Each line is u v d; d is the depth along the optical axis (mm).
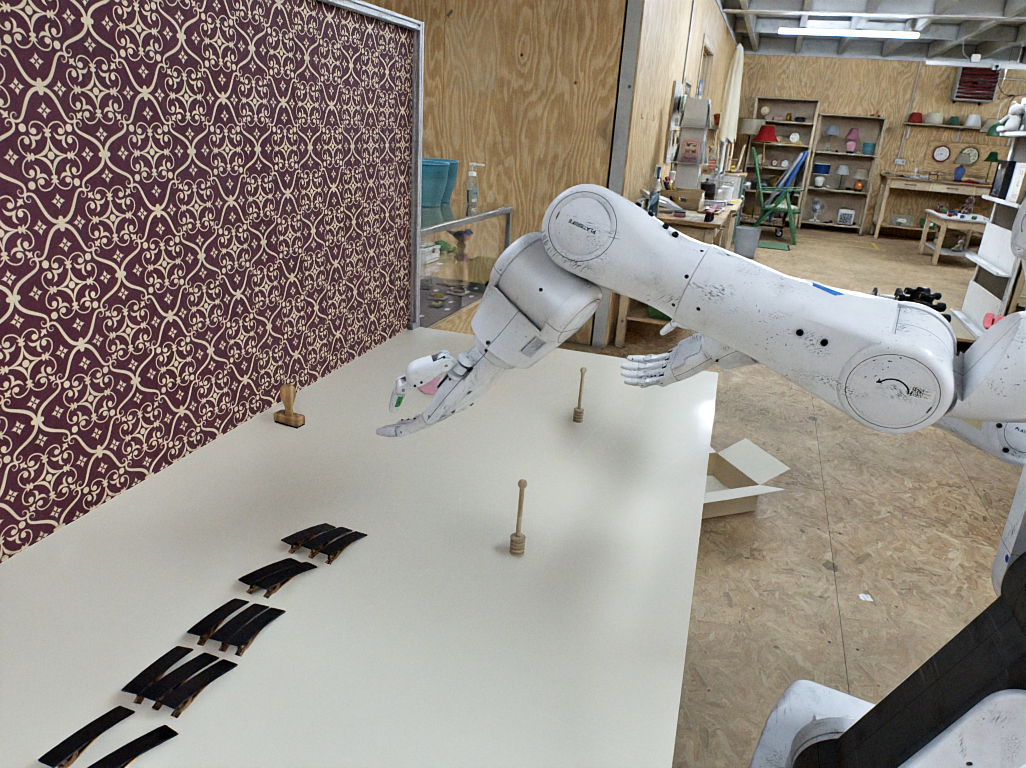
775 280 604
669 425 1339
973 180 9417
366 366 1543
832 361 578
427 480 1079
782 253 8089
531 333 679
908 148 9950
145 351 987
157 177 956
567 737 641
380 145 1534
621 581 868
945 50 8641
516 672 713
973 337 4495
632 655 747
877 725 909
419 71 1614
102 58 842
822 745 978
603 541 950
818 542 2303
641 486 1103
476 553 906
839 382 582
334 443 1178
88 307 884
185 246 1028
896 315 588
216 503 978
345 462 1117
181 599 785
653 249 624
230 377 1176
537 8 3698
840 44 9567
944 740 798
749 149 10306
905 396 558
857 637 1867
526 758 617
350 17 1339
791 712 1129
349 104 1388
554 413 1359
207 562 851
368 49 1421
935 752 806
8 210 762
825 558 2216
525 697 683
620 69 3696
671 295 629
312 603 793
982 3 6310
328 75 1302
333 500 1006
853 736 942
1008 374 515
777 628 1884
